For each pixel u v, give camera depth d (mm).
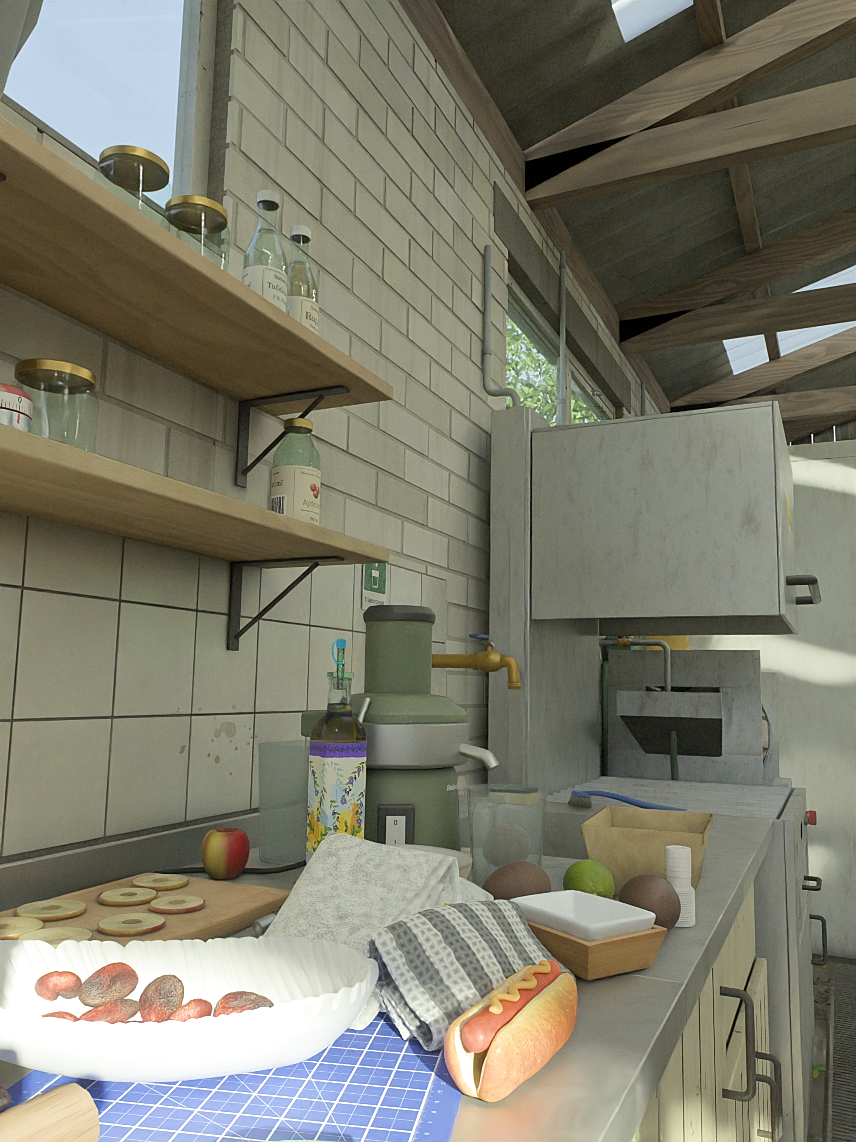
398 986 618
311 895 716
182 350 1182
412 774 1122
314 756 1065
